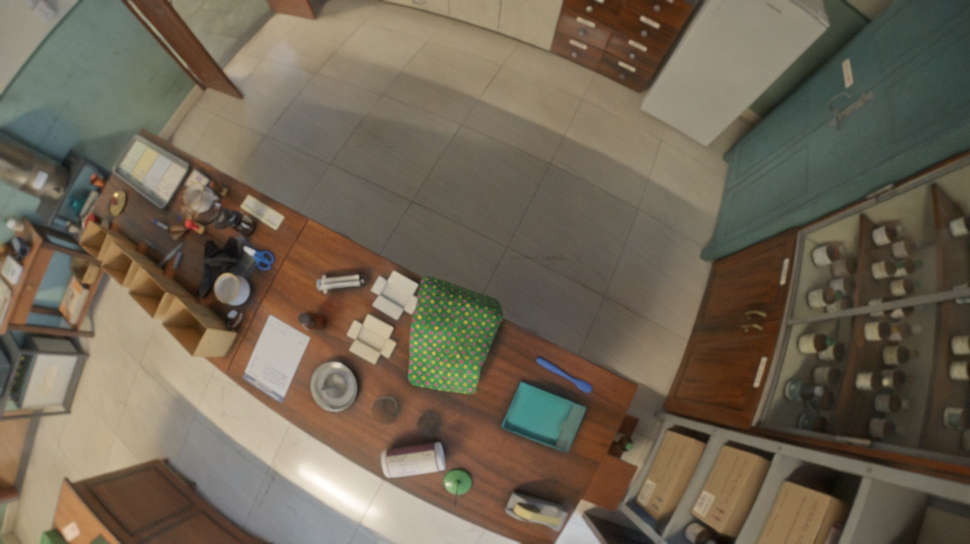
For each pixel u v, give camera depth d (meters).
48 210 1.299
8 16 0.751
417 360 0.915
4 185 1.070
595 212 1.996
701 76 1.618
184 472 1.641
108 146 1.650
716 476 1.129
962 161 0.484
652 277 1.920
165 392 1.741
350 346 0.928
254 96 2.178
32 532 1.412
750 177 1.641
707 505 1.076
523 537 0.824
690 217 2.003
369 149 2.070
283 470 1.677
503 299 1.888
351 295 0.956
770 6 1.036
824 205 1.028
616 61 1.966
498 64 2.222
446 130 2.098
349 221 1.971
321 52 2.256
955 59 0.466
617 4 1.578
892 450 0.496
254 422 1.728
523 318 1.868
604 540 1.315
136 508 1.128
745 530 0.799
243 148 2.082
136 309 1.845
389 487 1.677
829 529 0.595
